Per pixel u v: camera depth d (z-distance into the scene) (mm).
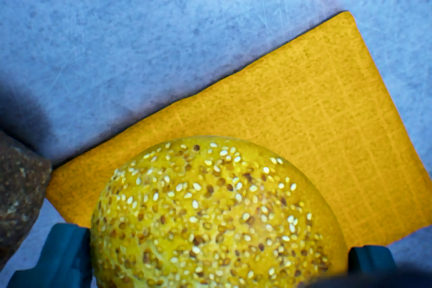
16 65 441
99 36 443
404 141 511
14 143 439
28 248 515
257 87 464
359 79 478
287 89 473
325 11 465
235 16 454
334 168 516
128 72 459
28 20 428
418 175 531
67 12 430
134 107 473
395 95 511
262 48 470
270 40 468
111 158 469
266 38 467
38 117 463
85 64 450
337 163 514
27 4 423
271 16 459
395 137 508
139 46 451
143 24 444
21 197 422
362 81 479
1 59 437
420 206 550
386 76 501
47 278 170
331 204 535
